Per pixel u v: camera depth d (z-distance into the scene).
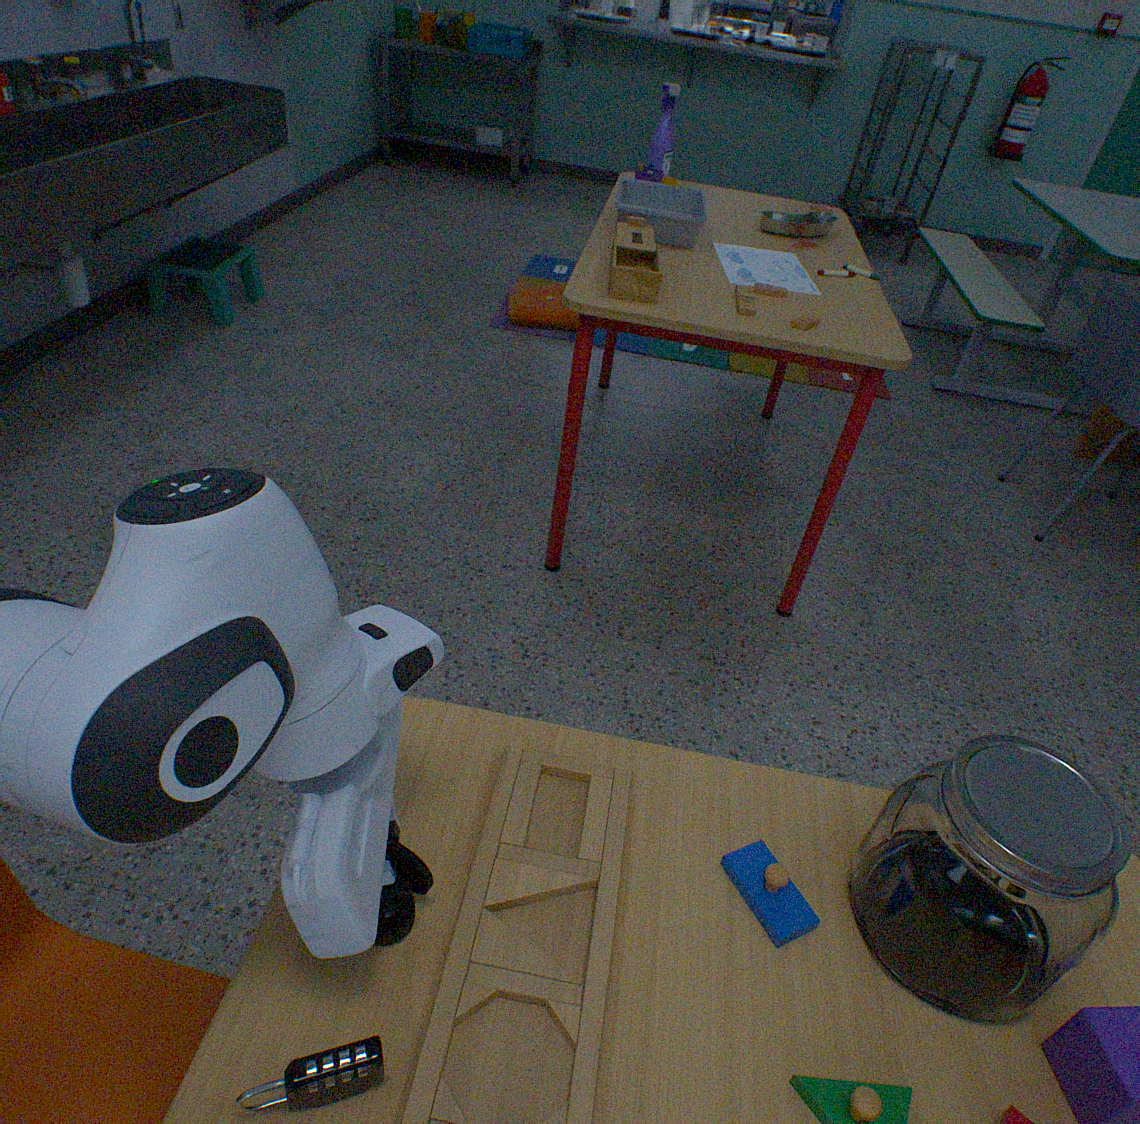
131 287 2.919
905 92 4.780
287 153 3.895
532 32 4.776
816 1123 0.506
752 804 0.692
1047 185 3.592
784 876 0.603
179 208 3.131
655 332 1.643
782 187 5.178
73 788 0.327
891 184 5.078
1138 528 2.599
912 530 2.412
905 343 1.630
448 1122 0.467
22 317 2.460
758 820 0.680
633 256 1.751
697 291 1.714
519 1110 0.486
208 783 0.362
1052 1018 0.579
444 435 2.497
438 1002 0.517
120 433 2.279
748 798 0.696
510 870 0.596
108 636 0.348
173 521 0.366
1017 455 2.680
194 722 0.348
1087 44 4.528
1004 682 1.927
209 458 2.238
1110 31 4.444
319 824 0.466
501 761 0.672
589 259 1.791
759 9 7.075
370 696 0.471
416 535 2.084
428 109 5.205
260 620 0.390
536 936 0.571
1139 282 5.067
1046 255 5.185
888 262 4.692
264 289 3.215
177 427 2.341
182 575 0.364
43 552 1.854
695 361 3.171
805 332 1.605
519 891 0.583
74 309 2.672
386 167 4.931
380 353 2.892
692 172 5.202
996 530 2.475
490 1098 0.489
